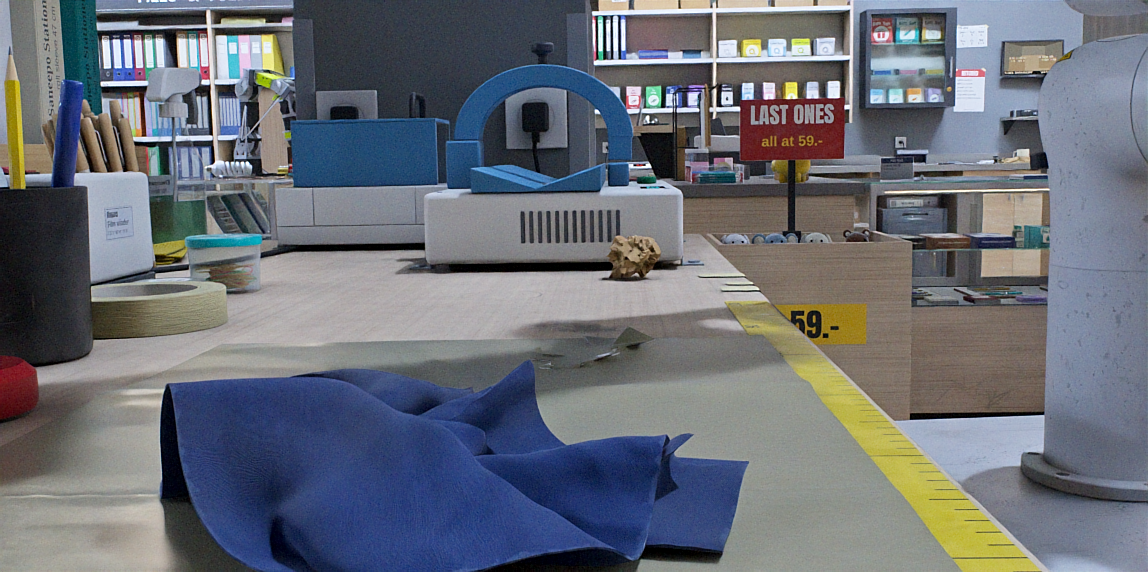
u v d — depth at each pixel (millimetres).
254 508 310
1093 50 769
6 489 368
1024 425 966
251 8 7763
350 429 327
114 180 895
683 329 688
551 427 441
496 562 267
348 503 289
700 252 1219
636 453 314
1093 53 766
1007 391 3850
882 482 357
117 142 1107
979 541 305
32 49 1301
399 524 281
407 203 1310
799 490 352
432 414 377
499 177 1034
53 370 588
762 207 3804
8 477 381
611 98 1138
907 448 401
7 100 641
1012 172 7590
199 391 327
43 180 836
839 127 3657
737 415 456
